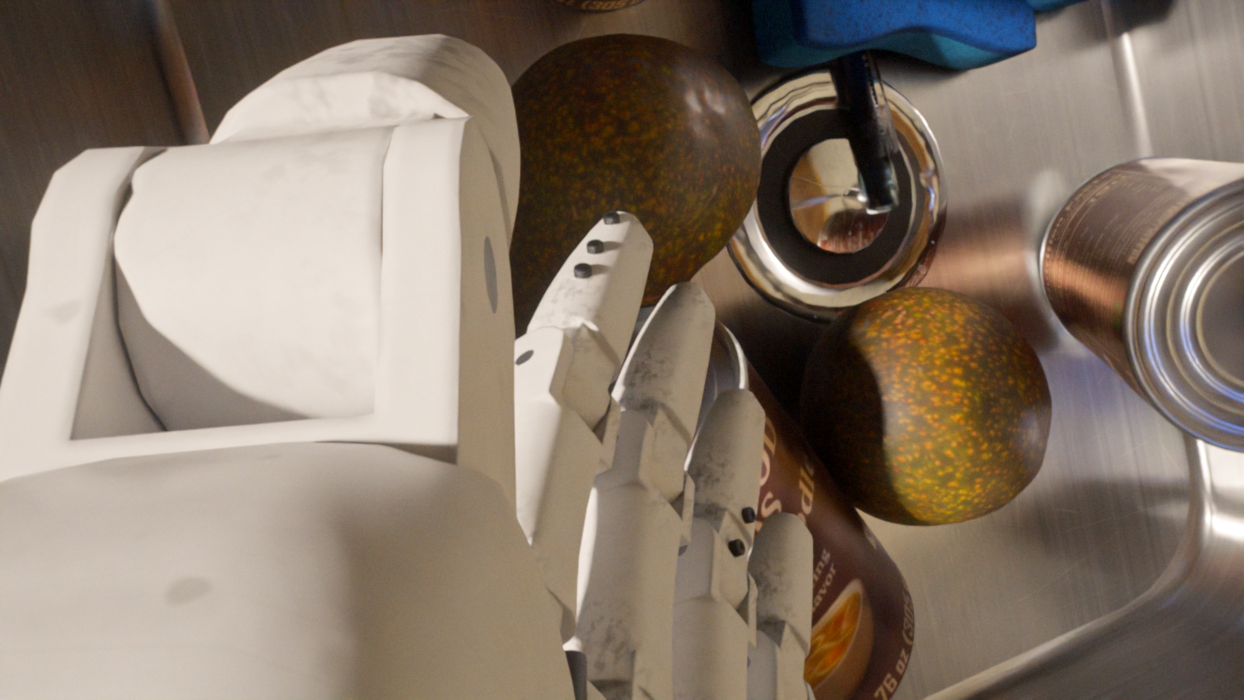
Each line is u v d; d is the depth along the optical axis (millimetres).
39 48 156
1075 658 353
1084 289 282
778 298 315
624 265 135
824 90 318
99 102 183
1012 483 257
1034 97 346
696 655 120
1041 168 348
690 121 219
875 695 248
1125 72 357
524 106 224
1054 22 348
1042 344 351
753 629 134
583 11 292
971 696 343
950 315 257
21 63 146
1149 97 354
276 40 265
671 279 237
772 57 286
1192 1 328
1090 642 358
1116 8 354
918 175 331
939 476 247
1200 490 376
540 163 220
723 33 307
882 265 328
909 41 305
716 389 206
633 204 217
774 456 208
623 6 292
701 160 221
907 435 246
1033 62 346
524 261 232
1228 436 242
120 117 196
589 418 117
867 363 253
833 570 226
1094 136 355
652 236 222
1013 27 307
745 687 124
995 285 344
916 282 331
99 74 189
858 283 326
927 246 332
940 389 246
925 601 339
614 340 126
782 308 315
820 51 280
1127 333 241
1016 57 343
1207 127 336
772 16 282
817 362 272
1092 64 354
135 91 216
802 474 219
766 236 314
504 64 285
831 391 261
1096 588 363
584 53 222
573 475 104
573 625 92
